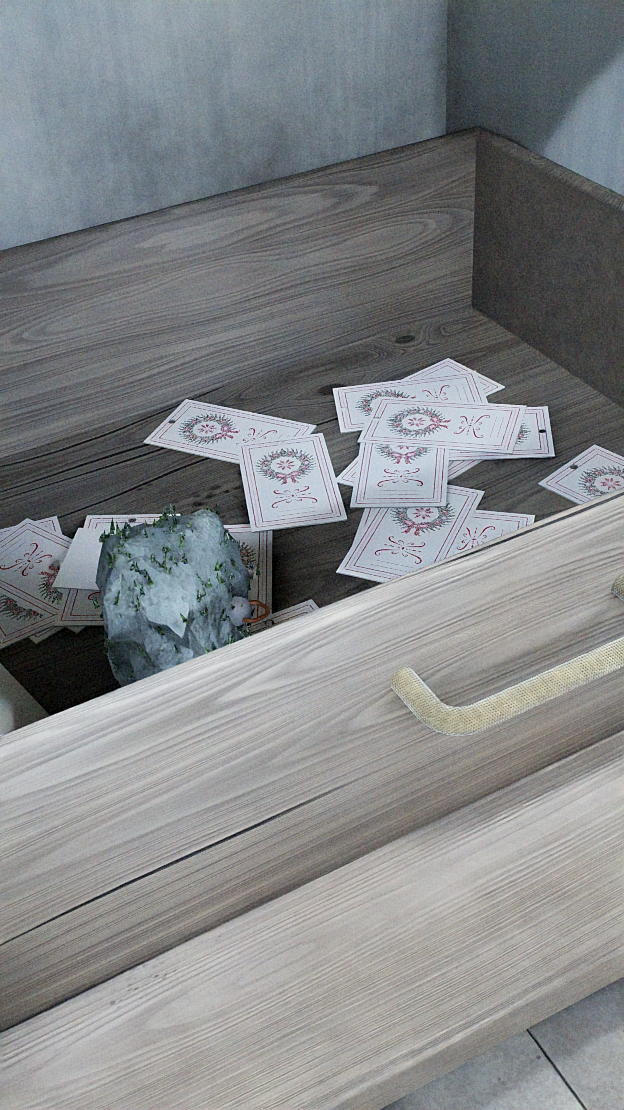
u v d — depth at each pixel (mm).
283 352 772
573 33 742
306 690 420
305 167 868
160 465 698
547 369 756
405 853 491
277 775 437
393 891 478
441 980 446
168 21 769
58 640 586
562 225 708
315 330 774
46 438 723
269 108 831
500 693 427
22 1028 441
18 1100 421
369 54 844
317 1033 433
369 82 856
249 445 707
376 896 476
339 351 789
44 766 380
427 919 467
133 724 388
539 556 442
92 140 787
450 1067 437
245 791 433
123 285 694
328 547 630
